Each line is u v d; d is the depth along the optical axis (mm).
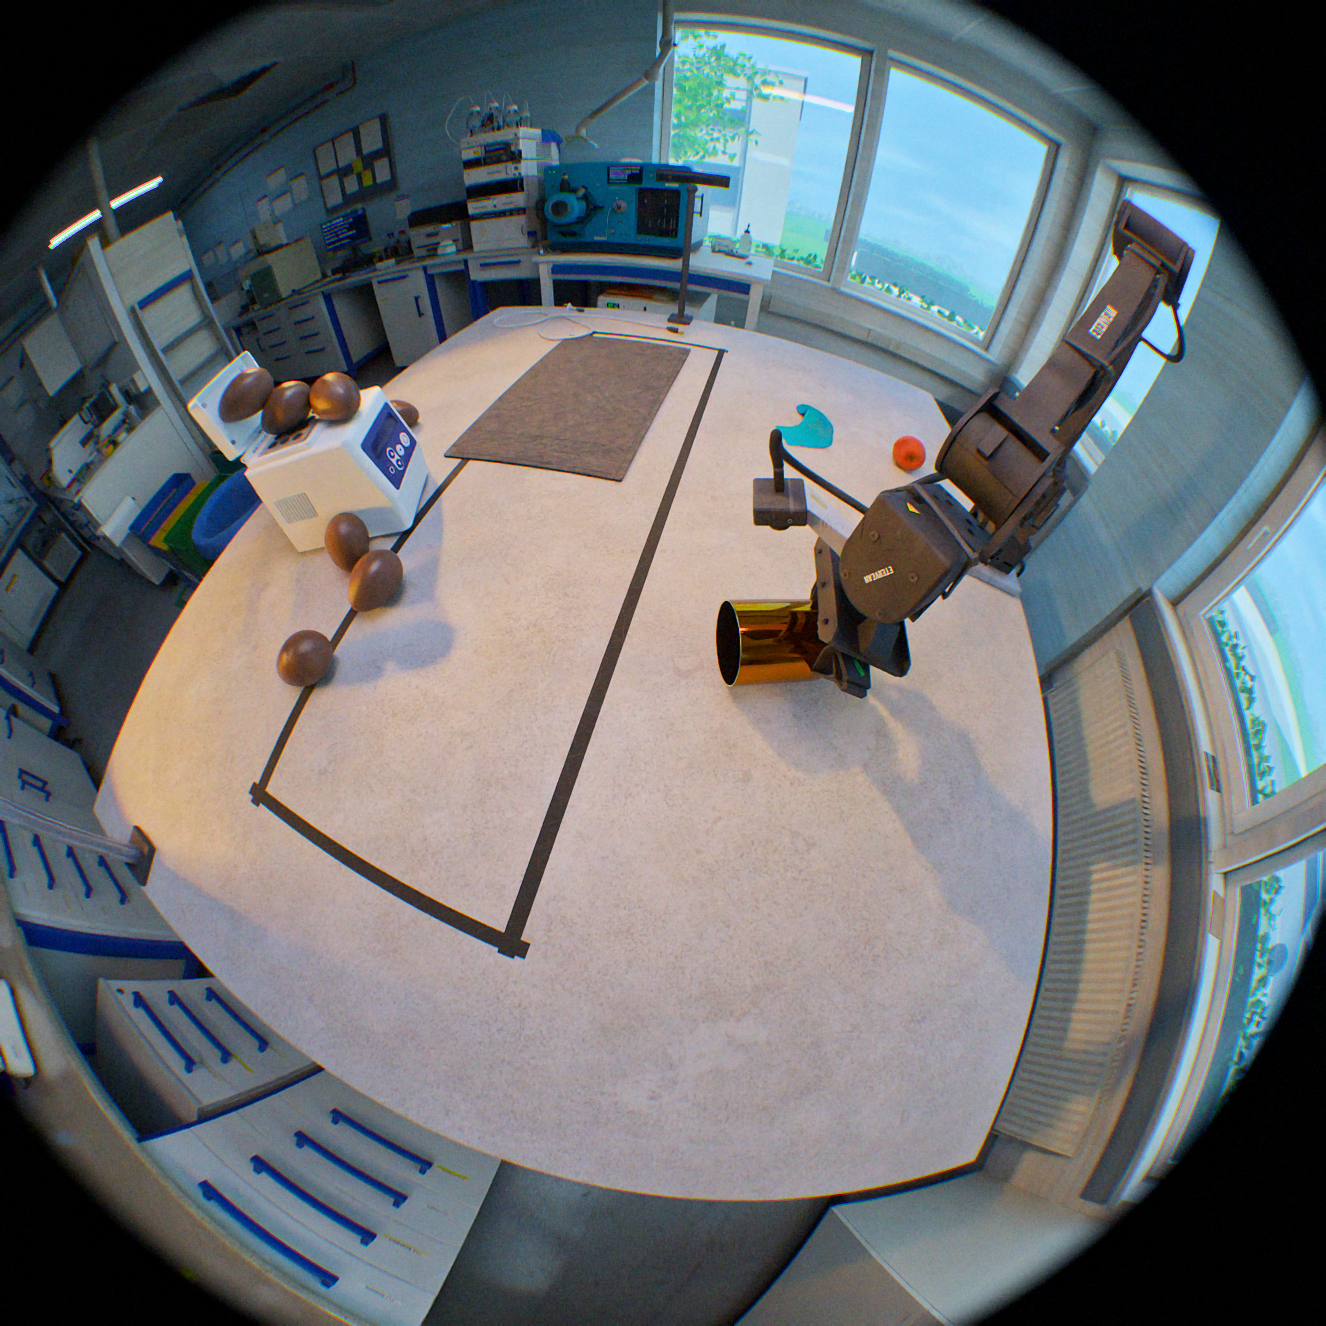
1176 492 502
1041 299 1044
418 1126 564
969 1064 204
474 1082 234
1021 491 163
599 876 330
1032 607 1448
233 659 420
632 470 567
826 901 314
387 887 315
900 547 205
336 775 361
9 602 1009
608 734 389
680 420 637
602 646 432
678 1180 183
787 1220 464
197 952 246
